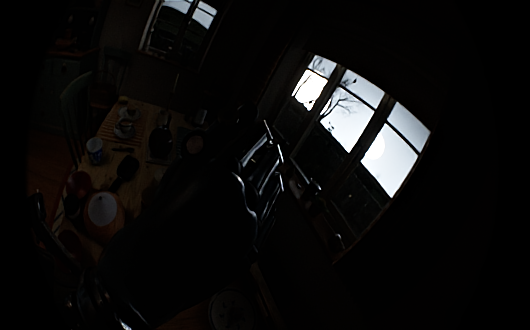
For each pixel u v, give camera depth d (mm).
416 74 499
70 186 214
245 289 491
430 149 362
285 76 1390
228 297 427
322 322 673
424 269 287
